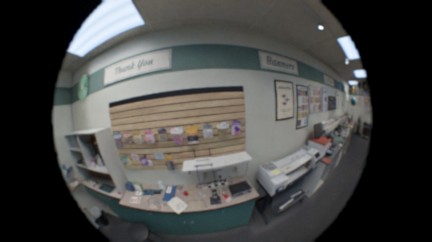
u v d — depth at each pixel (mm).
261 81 1131
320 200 818
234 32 986
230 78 1067
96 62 703
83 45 333
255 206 1335
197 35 931
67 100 534
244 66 1071
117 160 929
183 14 673
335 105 1665
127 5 294
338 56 765
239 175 1273
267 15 646
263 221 1005
